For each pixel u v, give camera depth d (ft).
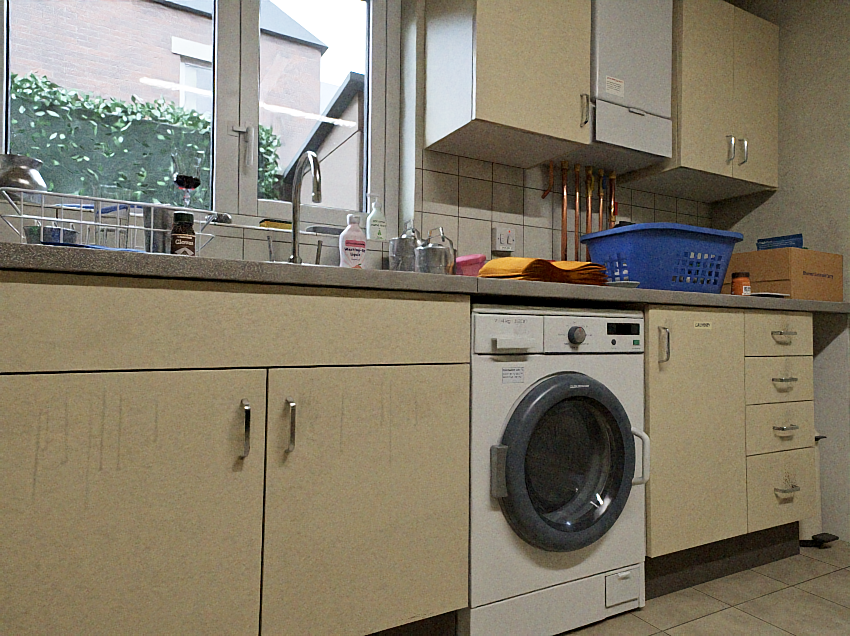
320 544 3.650
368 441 3.832
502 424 4.445
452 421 4.167
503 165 6.919
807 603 5.462
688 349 5.508
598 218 7.700
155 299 3.211
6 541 2.866
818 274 6.860
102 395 3.075
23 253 2.863
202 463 3.312
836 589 5.786
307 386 3.631
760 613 5.234
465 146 6.248
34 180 4.610
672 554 5.605
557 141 6.064
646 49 6.772
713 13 7.294
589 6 6.221
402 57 6.652
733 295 5.776
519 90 5.715
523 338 4.453
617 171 7.493
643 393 5.277
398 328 3.965
